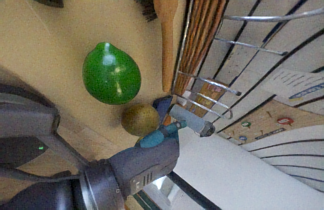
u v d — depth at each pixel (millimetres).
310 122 258
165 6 67
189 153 551
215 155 538
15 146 373
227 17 208
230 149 563
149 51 126
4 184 548
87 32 59
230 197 376
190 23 150
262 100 335
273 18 160
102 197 51
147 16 91
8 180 552
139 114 119
